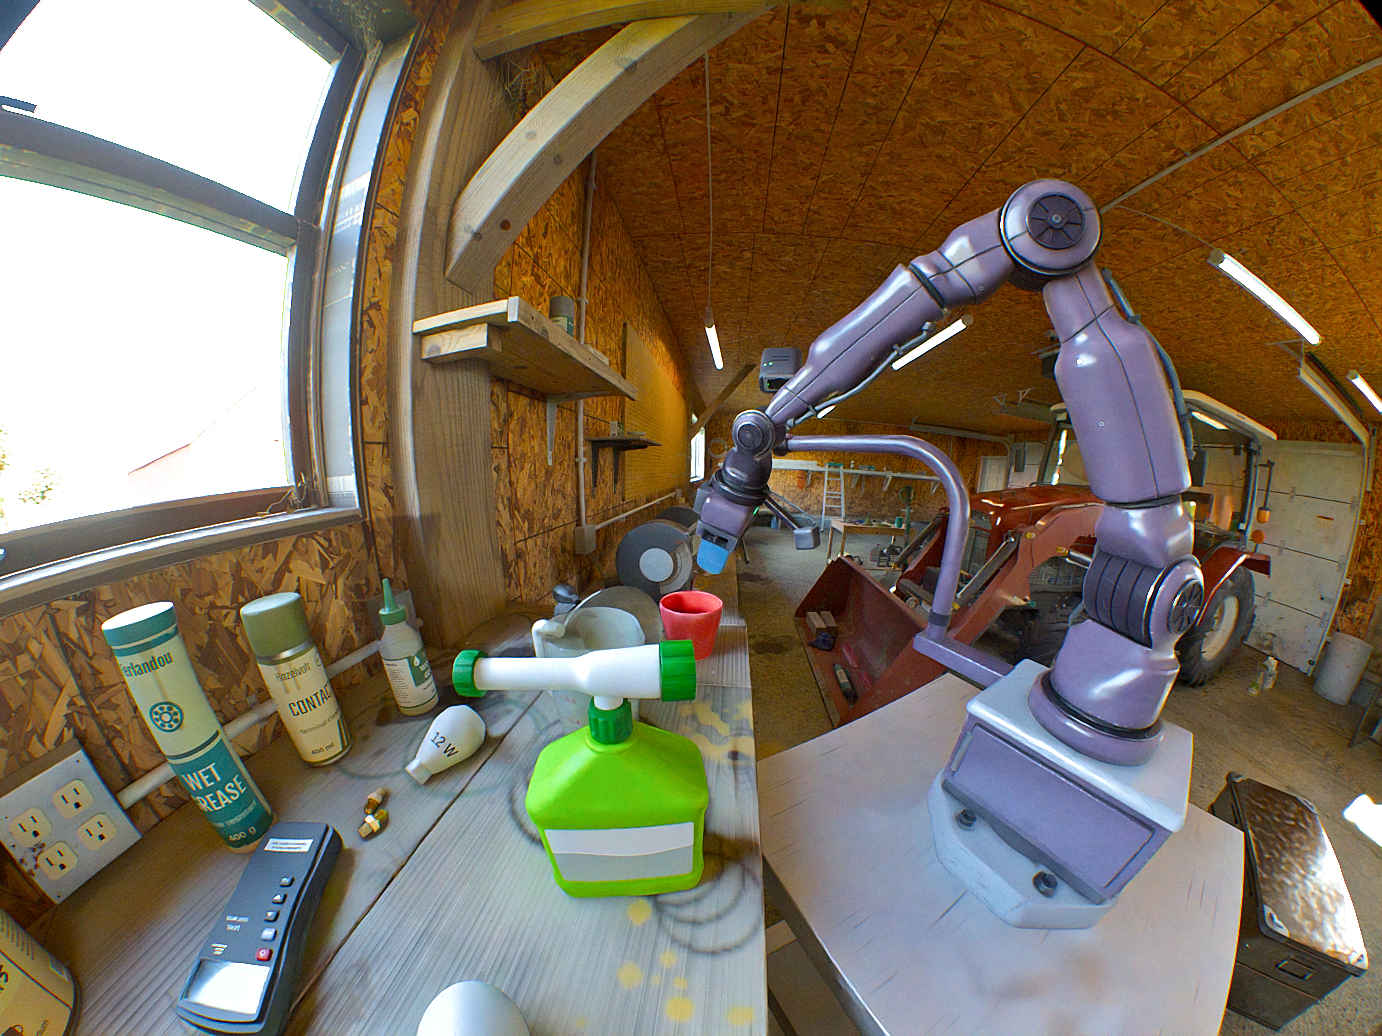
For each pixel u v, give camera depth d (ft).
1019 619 6.497
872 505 25.069
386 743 1.046
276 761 0.793
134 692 0.299
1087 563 4.960
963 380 11.000
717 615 1.813
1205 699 3.993
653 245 5.128
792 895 0.828
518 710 1.371
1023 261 0.507
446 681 1.499
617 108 1.268
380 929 0.460
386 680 1.422
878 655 6.988
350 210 0.976
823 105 2.200
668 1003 0.448
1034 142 1.828
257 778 0.695
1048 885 0.571
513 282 2.318
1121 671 0.593
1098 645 0.688
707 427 24.065
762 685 6.565
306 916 0.380
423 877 0.623
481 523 2.130
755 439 1.108
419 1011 0.328
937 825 0.957
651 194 3.819
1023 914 0.571
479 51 0.939
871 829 1.034
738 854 0.817
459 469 1.878
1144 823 0.427
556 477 3.522
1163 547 0.497
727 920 0.635
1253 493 3.629
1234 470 5.916
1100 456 0.574
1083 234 0.393
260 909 0.318
